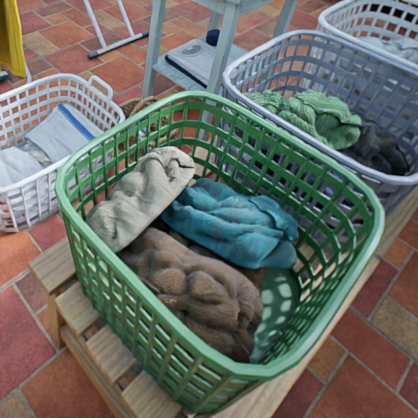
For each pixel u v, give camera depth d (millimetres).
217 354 446
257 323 599
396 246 1273
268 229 691
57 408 913
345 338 1055
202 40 1797
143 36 2208
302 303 730
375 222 593
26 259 1187
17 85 1837
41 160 1359
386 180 659
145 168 735
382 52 973
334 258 688
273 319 731
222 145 944
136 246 702
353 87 1020
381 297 1145
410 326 1085
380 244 867
